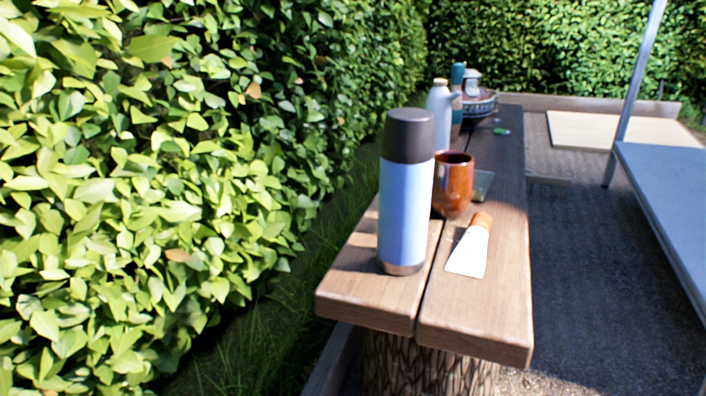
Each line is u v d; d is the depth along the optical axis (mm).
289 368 1118
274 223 1133
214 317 1151
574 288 1404
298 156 1356
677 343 1204
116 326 743
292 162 1466
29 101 543
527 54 3360
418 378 845
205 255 903
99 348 733
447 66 3656
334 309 702
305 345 1193
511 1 3134
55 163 623
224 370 1122
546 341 1203
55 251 643
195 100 830
